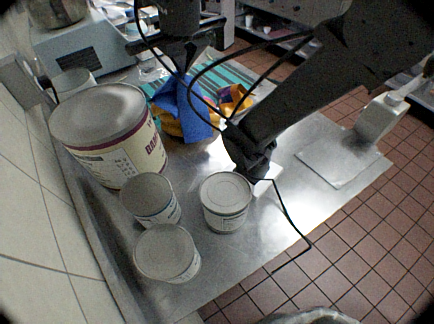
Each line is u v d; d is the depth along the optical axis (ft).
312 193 1.445
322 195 1.433
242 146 1.171
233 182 1.109
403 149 5.218
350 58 0.518
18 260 0.554
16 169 0.854
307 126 1.809
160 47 1.063
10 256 0.532
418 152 5.141
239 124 1.094
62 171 1.403
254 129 1.032
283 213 1.373
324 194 1.436
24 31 3.120
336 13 5.096
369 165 1.538
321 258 3.849
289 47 7.152
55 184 1.193
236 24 8.470
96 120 1.126
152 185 1.122
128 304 0.939
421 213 4.199
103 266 1.043
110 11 3.978
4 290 0.429
